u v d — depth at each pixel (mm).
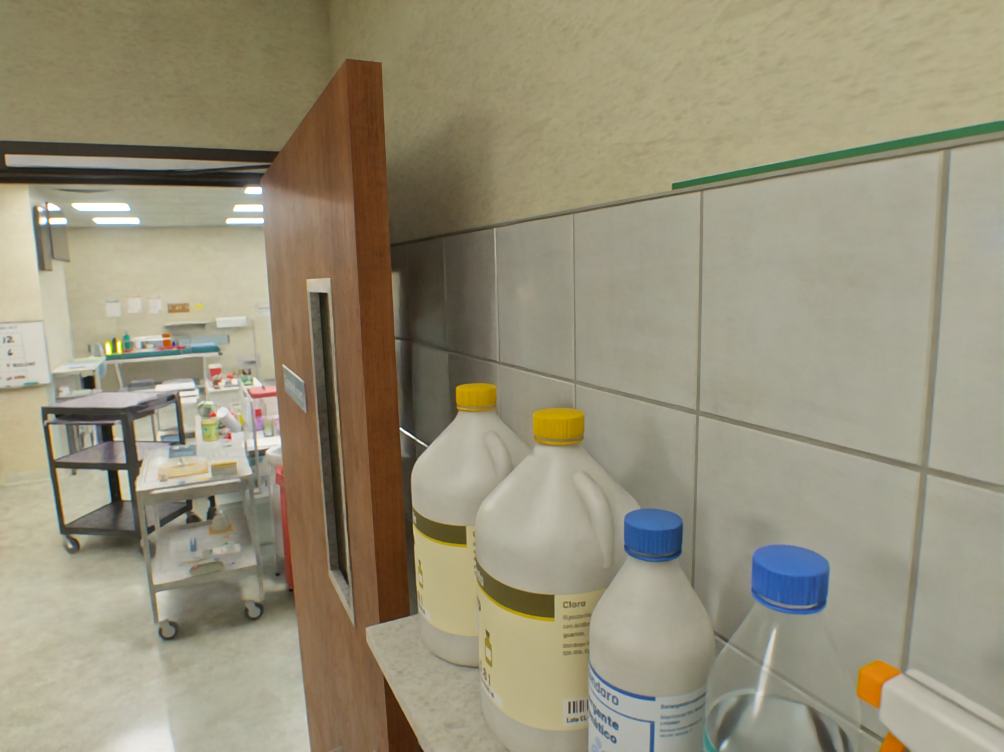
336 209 868
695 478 574
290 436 1538
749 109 486
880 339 404
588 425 722
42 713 2655
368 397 820
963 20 344
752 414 506
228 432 4427
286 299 1383
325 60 1687
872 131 400
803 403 462
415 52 1121
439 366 1138
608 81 640
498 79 851
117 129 1494
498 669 533
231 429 4463
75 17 1425
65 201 6906
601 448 703
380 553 855
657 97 578
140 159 1495
